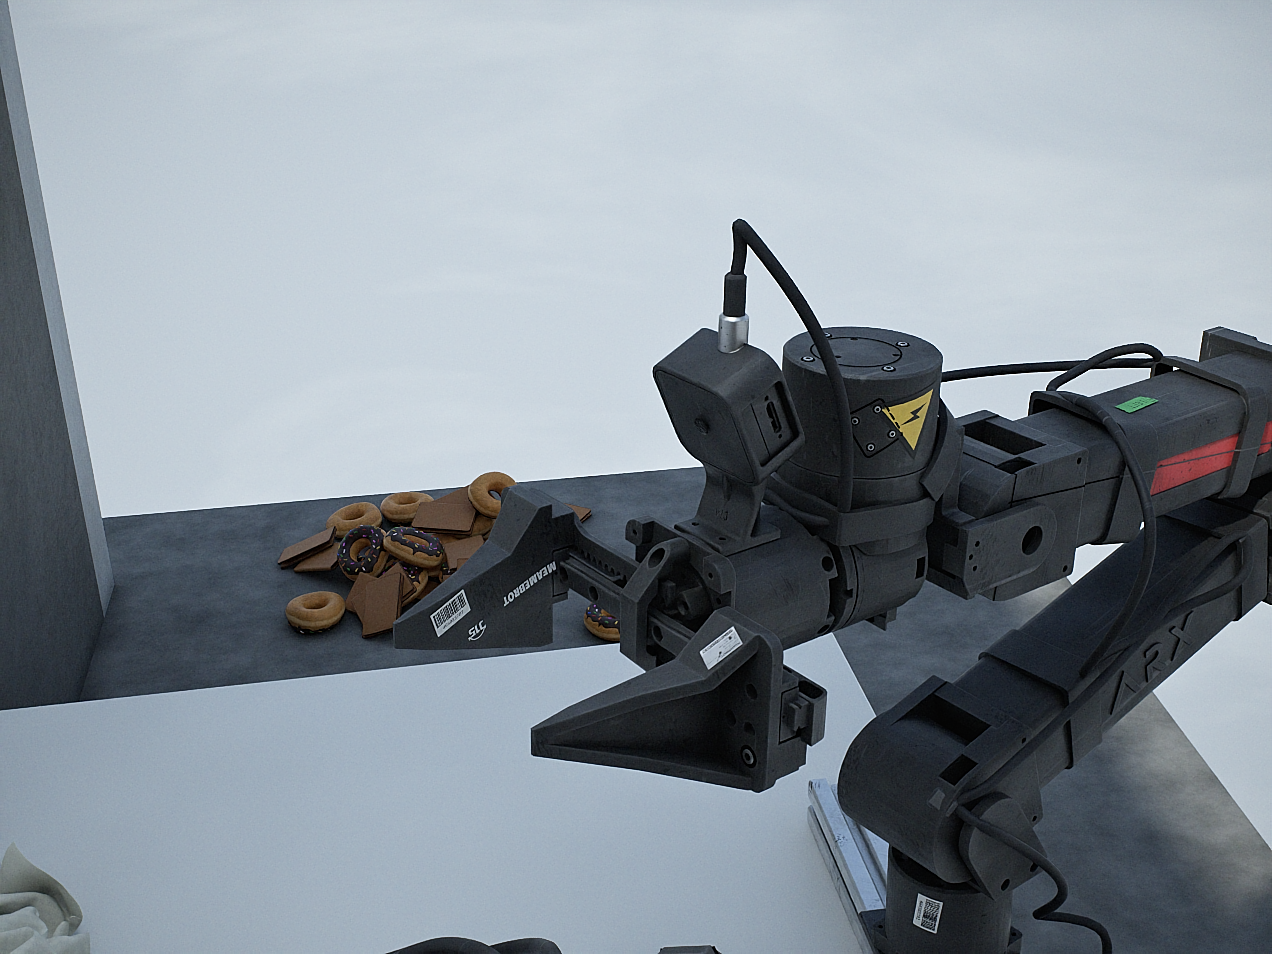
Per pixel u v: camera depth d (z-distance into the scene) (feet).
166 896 3.109
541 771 3.432
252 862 3.193
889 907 2.685
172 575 9.779
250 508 10.552
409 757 3.493
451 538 9.667
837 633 8.935
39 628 7.919
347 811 3.330
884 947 2.728
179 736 3.590
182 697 3.731
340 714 3.649
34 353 8.274
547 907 3.048
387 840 3.242
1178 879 7.018
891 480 2.117
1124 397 2.597
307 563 9.722
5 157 8.010
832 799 3.147
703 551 2.032
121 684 8.710
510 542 2.130
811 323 1.964
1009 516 2.251
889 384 2.062
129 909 3.078
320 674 8.737
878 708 8.273
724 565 1.997
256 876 3.154
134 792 3.410
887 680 8.500
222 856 3.212
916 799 2.455
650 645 2.100
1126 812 7.446
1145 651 2.651
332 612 9.084
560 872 3.137
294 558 9.820
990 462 2.303
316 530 10.243
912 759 2.492
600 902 3.056
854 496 2.120
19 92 8.387
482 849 3.207
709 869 3.130
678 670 1.860
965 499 2.277
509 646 2.166
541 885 3.105
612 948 2.943
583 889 3.090
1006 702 2.563
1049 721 2.545
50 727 3.637
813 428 2.109
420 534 9.516
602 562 2.145
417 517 9.690
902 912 2.643
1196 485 2.585
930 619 9.032
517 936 2.979
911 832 2.461
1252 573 2.767
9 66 8.223
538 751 1.814
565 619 9.168
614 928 2.990
